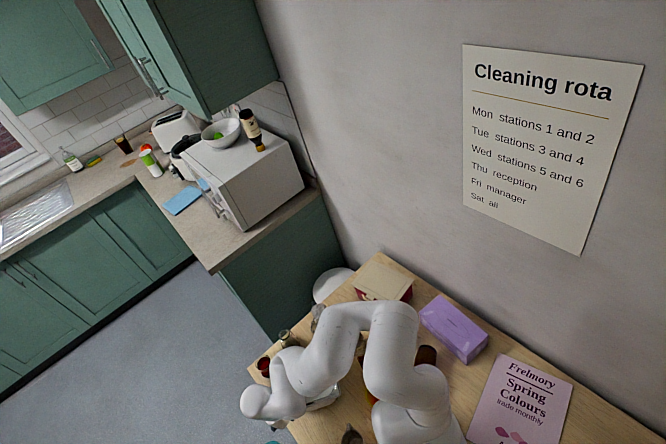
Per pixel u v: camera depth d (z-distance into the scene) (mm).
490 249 992
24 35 1870
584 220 707
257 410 793
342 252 1991
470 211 962
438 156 931
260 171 1480
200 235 1631
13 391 2362
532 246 862
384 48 849
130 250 2469
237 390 2021
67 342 2432
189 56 1100
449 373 1107
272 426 919
